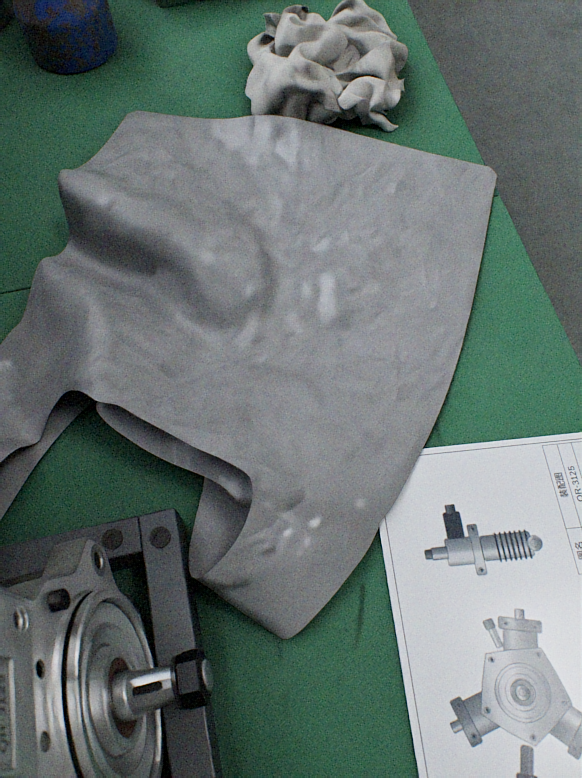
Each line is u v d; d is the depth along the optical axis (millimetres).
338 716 370
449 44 1827
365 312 478
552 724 364
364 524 403
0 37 634
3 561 384
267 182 538
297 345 472
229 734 368
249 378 443
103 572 353
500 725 364
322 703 374
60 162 561
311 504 387
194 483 433
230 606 398
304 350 471
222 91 593
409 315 479
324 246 503
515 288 492
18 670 248
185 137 562
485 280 496
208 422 407
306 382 445
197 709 347
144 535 388
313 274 488
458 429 444
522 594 394
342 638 388
